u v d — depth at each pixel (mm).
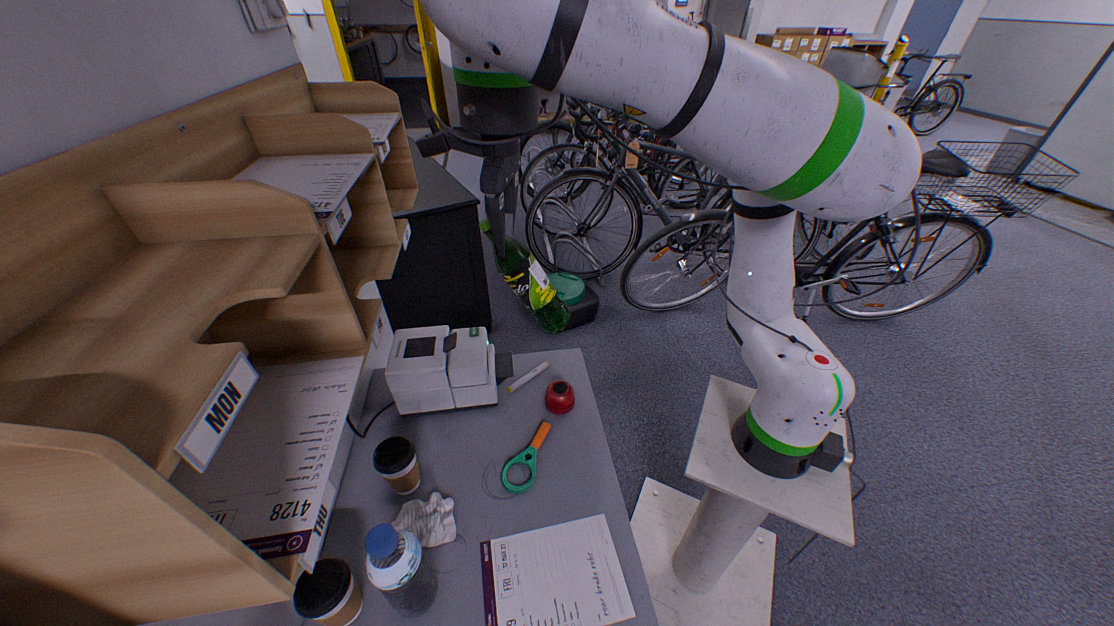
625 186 2212
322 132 539
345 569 512
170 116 397
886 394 1861
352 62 6946
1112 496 1486
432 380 757
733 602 1202
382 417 820
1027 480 1533
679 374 1945
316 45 4636
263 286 302
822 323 2264
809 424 676
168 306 282
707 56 337
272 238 361
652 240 1825
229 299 293
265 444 363
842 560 1307
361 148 559
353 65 6975
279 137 534
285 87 628
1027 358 2060
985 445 1652
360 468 731
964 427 1721
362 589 583
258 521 310
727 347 2099
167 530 202
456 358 777
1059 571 1288
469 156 4525
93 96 331
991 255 2895
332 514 672
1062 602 1221
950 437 1681
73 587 222
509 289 2490
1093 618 1190
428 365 745
